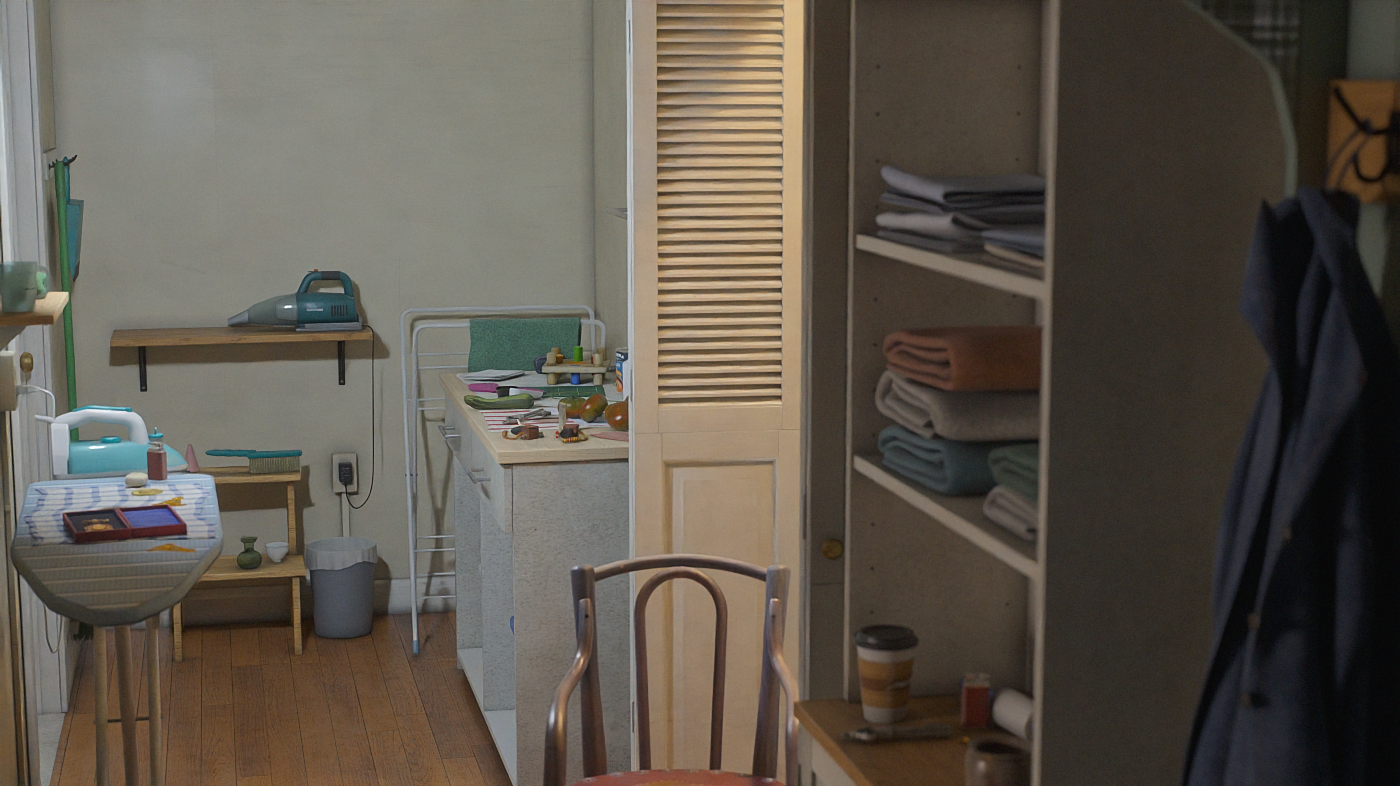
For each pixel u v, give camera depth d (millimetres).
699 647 4673
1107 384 2287
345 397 6572
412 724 5571
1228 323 2308
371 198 6499
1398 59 2074
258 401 6513
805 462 3249
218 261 6423
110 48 6260
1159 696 2358
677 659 4673
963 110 2958
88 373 6385
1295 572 2041
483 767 5230
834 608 3255
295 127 6415
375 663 6140
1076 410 2283
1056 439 2283
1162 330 2292
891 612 3047
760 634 4692
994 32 2951
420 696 5819
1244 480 2116
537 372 5927
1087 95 2232
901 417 2850
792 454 4636
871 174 2941
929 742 2870
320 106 6423
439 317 6601
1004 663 3099
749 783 3788
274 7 6349
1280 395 2035
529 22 6527
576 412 5163
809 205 3174
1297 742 2041
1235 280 2303
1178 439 2316
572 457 4801
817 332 3184
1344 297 2000
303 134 6424
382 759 5290
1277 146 2290
